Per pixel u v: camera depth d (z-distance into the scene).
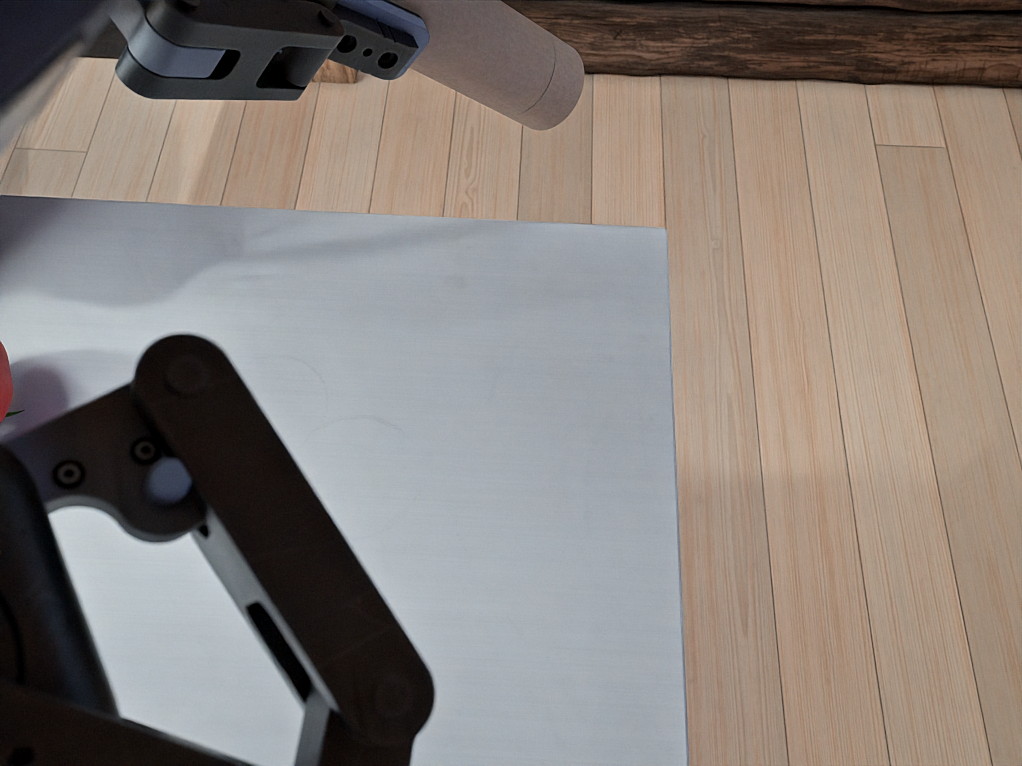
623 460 0.425
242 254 0.478
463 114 1.764
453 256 0.479
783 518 1.381
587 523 0.410
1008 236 1.639
